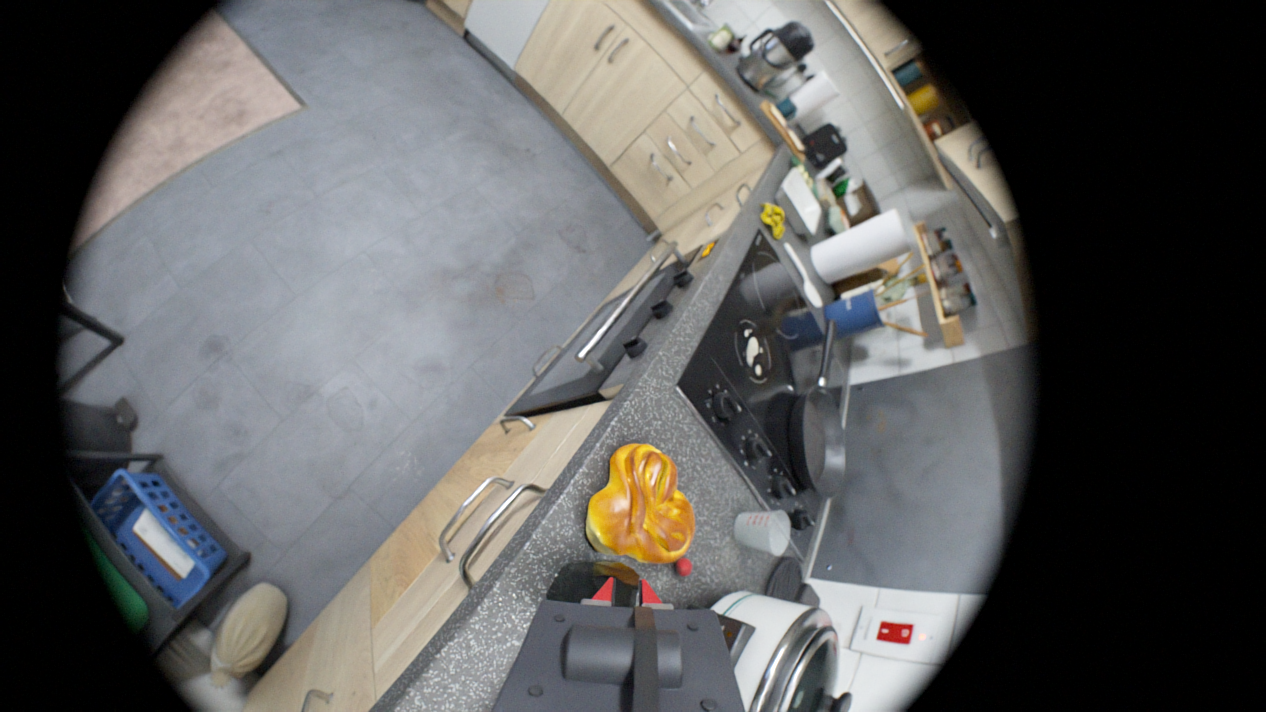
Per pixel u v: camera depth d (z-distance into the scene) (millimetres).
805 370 707
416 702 250
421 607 454
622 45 1257
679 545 373
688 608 383
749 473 526
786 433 610
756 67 1070
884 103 1081
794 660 276
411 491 1102
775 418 598
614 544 347
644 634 134
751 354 596
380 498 1051
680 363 505
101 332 614
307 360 1031
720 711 98
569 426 627
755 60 1056
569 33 1332
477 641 292
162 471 714
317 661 525
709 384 519
